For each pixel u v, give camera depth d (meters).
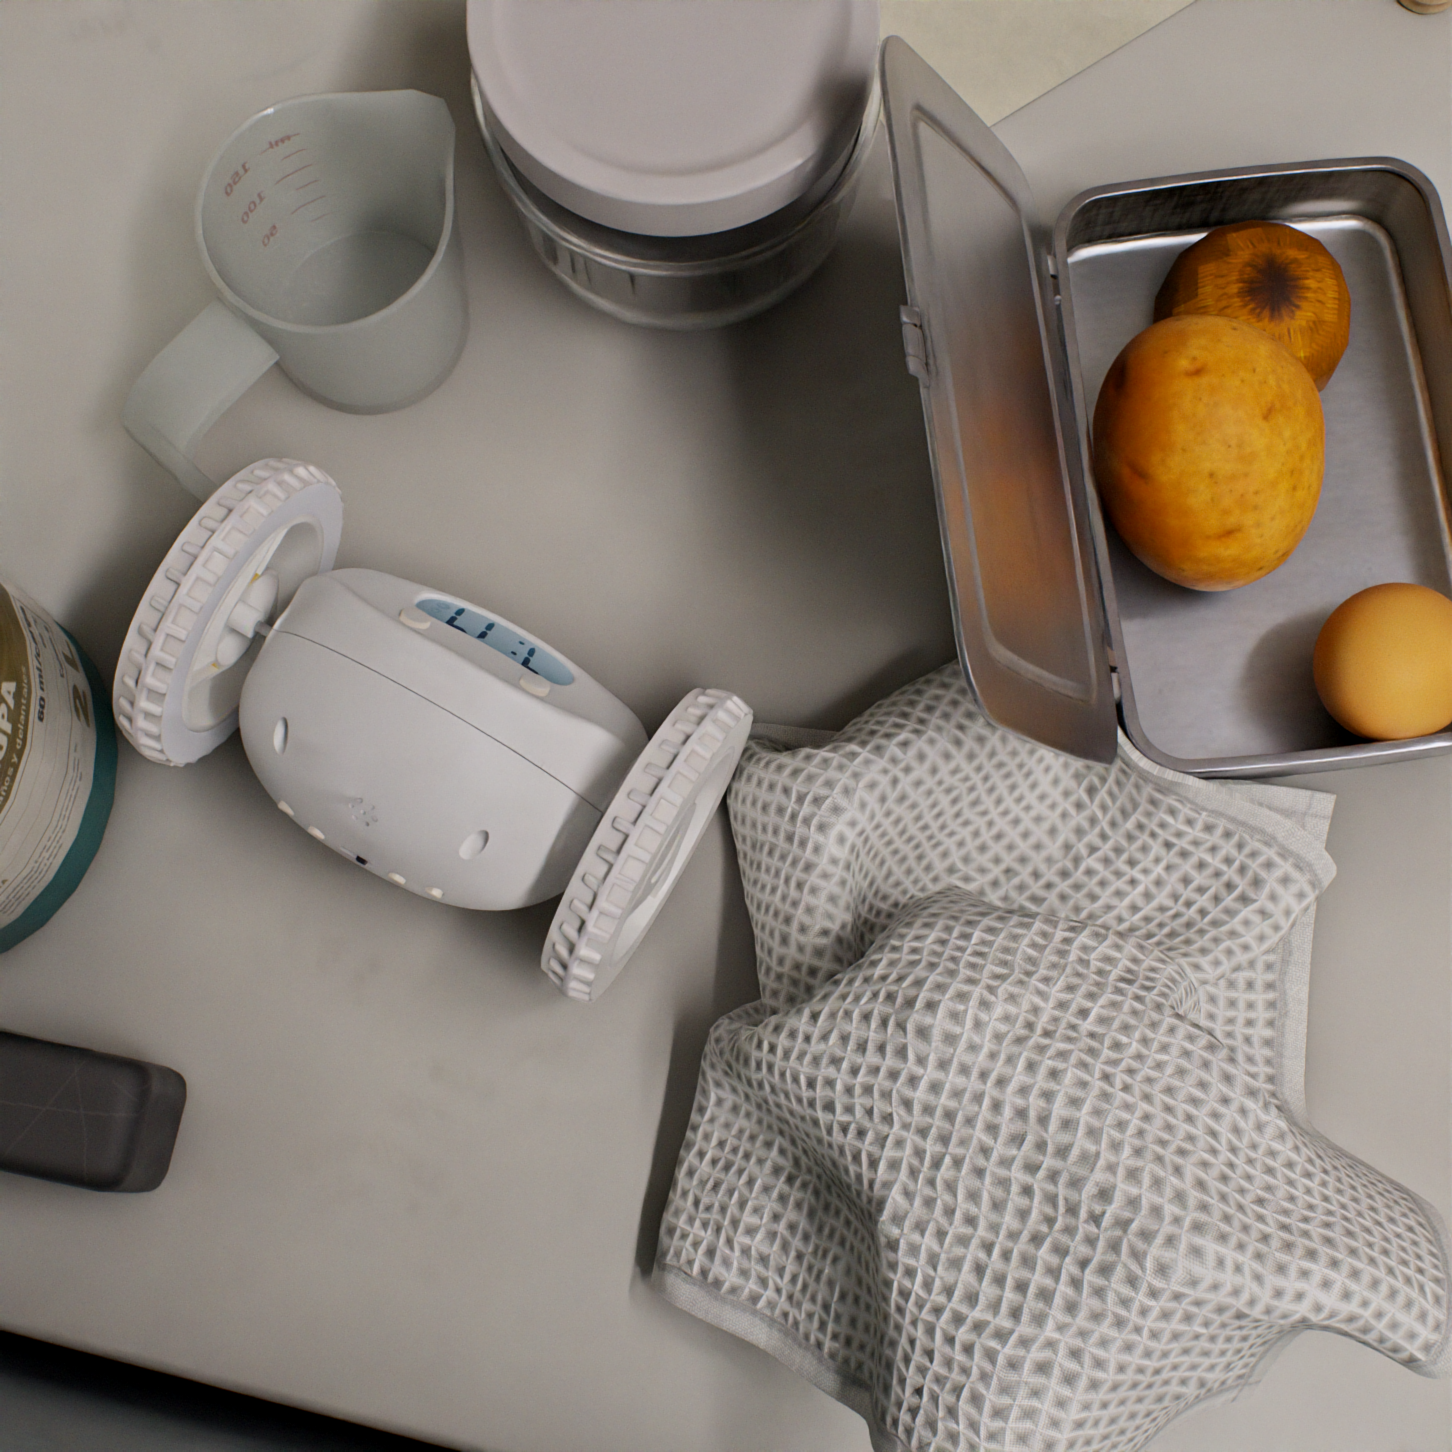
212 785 0.626
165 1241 0.599
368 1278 0.597
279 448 0.647
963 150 0.558
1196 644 0.631
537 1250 0.598
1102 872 0.606
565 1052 0.609
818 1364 0.541
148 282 0.658
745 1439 0.587
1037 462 0.559
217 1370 0.592
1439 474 0.639
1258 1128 0.502
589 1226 0.599
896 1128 0.505
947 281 0.522
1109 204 0.628
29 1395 0.569
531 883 0.563
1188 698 0.627
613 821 0.535
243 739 0.575
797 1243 0.553
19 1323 0.596
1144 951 0.532
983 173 0.571
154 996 0.613
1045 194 0.661
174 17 0.676
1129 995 0.514
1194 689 0.628
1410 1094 0.604
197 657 0.579
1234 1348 0.490
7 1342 0.651
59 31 0.676
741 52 0.558
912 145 0.519
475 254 0.659
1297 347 0.618
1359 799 0.621
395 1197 0.601
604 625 0.634
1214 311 0.619
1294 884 0.587
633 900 0.543
